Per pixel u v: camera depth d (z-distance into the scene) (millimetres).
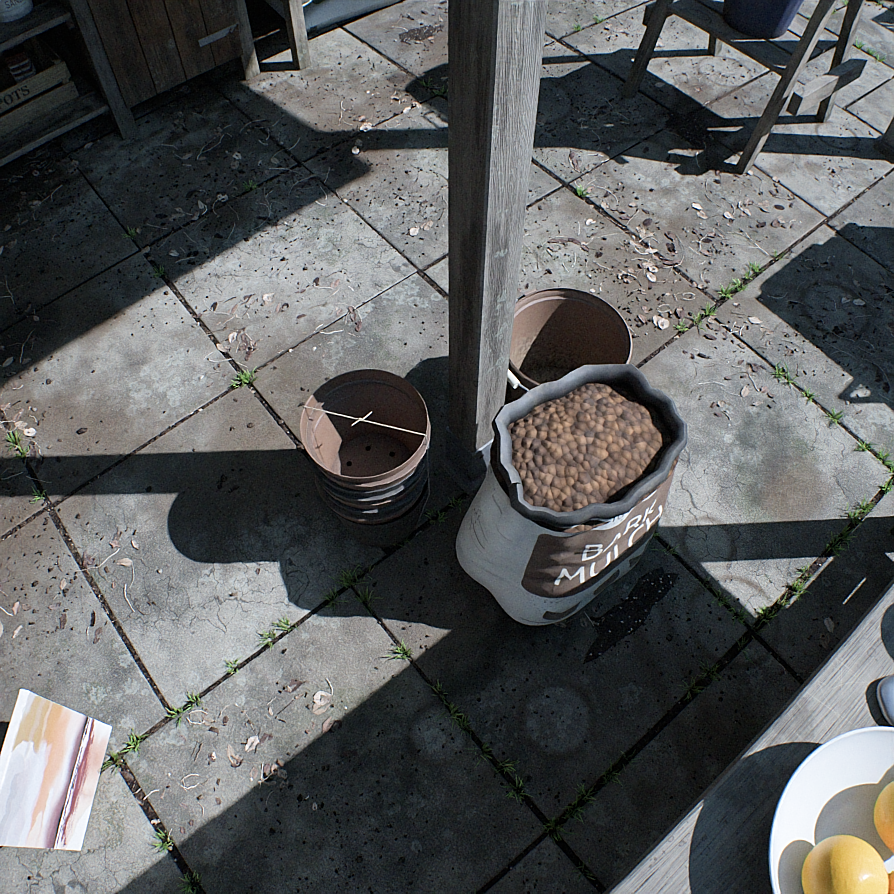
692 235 2144
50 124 2208
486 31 777
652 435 1279
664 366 1904
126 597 1588
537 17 792
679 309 1997
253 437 1791
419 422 1417
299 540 1660
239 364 1898
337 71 2546
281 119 2404
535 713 1475
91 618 1562
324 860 1335
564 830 1355
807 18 2823
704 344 1942
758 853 665
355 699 1488
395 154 2310
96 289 2031
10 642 1529
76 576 1606
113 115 2277
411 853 1344
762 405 1849
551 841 1355
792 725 726
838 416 1826
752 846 668
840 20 2823
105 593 1592
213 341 1943
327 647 1541
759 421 1825
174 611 1575
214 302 1997
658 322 1974
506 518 1266
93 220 2174
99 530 1667
